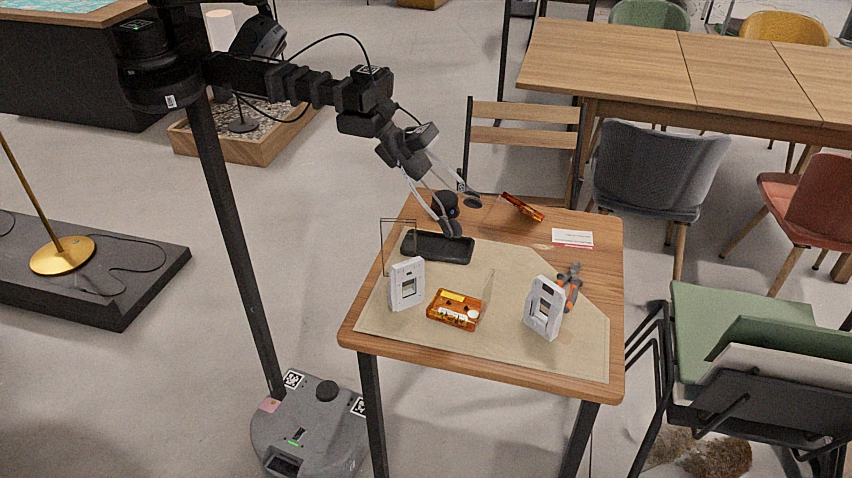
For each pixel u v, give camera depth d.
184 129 3.149
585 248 1.383
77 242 2.406
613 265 1.334
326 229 2.633
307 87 0.889
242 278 1.366
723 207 2.828
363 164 3.106
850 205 1.769
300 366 1.994
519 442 1.769
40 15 2.942
